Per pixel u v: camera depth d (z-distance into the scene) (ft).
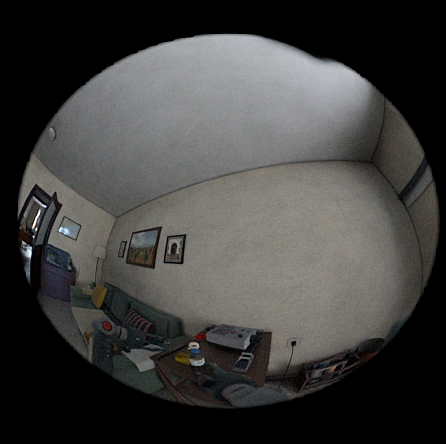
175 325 2.039
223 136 3.086
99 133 1.583
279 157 3.798
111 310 2.116
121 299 2.422
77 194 3.892
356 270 1.600
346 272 1.725
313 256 2.298
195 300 2.659
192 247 3.559
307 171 3.529
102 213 6.354
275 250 2.723
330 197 2.780
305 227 2.710
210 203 4.226
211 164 4.219
